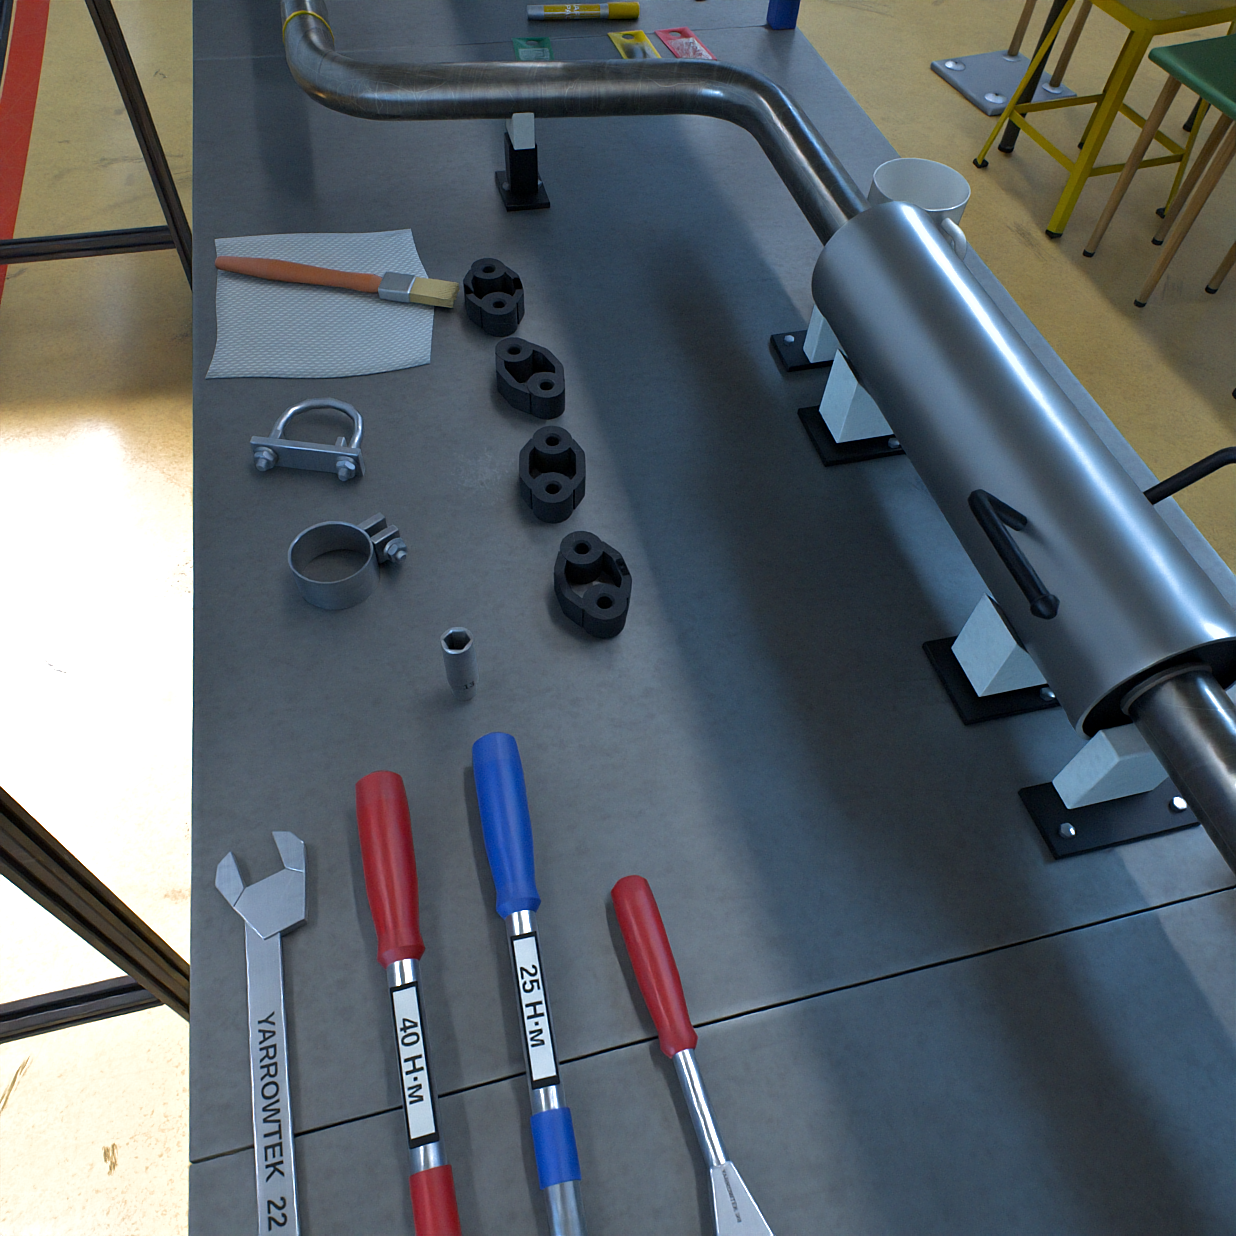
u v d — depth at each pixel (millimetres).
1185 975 517
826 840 552
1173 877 550
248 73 1053
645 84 859
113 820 1380
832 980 505
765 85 847
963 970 512
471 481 709
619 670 615
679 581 662
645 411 765
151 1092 1176
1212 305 2269
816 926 522
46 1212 1100
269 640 615
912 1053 486
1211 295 2293
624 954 507
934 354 613
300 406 725
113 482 1765
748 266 888
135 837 1367
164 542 1688
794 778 574
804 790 570
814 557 681
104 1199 1109
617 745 581
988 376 587
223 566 649
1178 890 546
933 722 603
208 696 588
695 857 541
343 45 1103
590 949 508
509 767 539
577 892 526
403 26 1139
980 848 554
